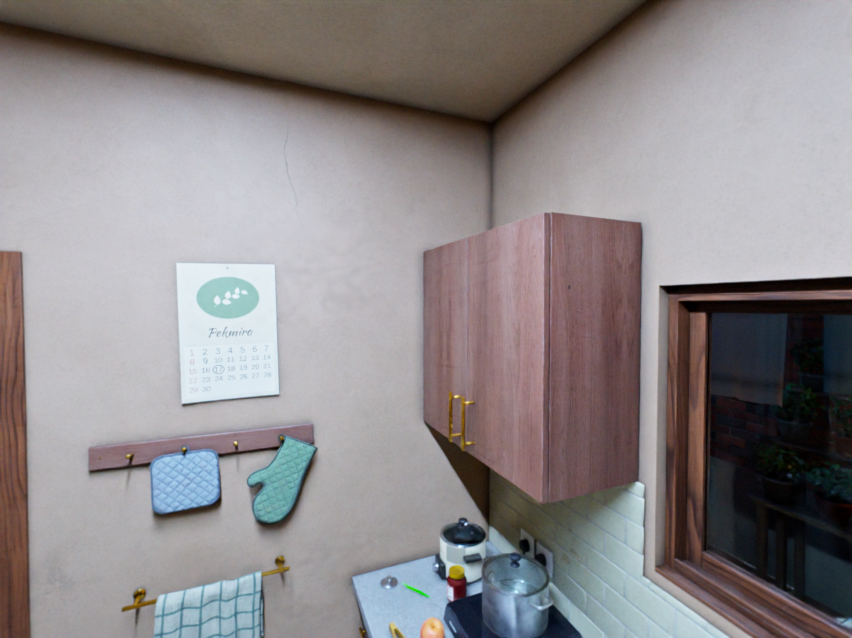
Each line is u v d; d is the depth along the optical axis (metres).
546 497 1.002
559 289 1.000
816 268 0.764
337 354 1.580
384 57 1.339
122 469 1.316
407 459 1.704
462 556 1.556
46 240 1.228
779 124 0.816
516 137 1.650
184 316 1.365
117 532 1.315
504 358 1.145
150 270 1.333
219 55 1.328
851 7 0.718
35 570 1.238
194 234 1.380
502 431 1.158
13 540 1.207
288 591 1.527
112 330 1.297
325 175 1.546
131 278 1.313
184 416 1.381
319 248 1.544
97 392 1.285
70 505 1.266
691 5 0.978
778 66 0.817
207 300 1.392
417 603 1.471
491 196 1.834
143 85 1.314
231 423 1.438
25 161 1.206
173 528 1.376
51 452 1.245
